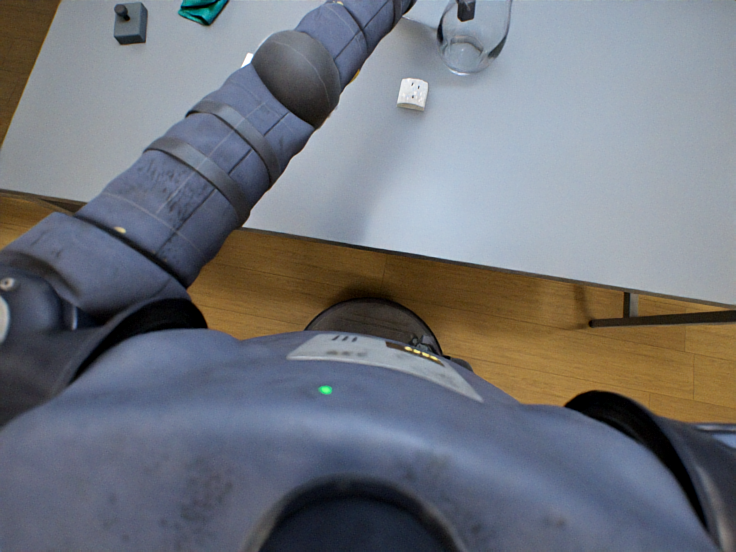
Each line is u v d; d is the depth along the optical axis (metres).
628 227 0.630
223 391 0.130
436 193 0.645
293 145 0.305
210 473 0.107
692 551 0.109
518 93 0.684
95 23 0.725
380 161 0.658
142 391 0.135
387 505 0.101
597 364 1.293
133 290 0.202
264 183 0.287
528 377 1.286
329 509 0.096
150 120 0.679
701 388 1.273
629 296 1.127
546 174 0.651
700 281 0.610
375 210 0.640
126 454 0.109
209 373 0.156
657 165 0.652
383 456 0.108
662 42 0.704
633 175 0.649
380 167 0.656
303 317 1.335
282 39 0.295
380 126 0.672
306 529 0.089
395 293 1.350
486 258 0.621
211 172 0.240
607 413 0.200
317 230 0.633
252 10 0.727
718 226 0.629
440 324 1.326
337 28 0.337
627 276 0.612
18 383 0.147
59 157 0.666
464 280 1.358
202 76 0.697
